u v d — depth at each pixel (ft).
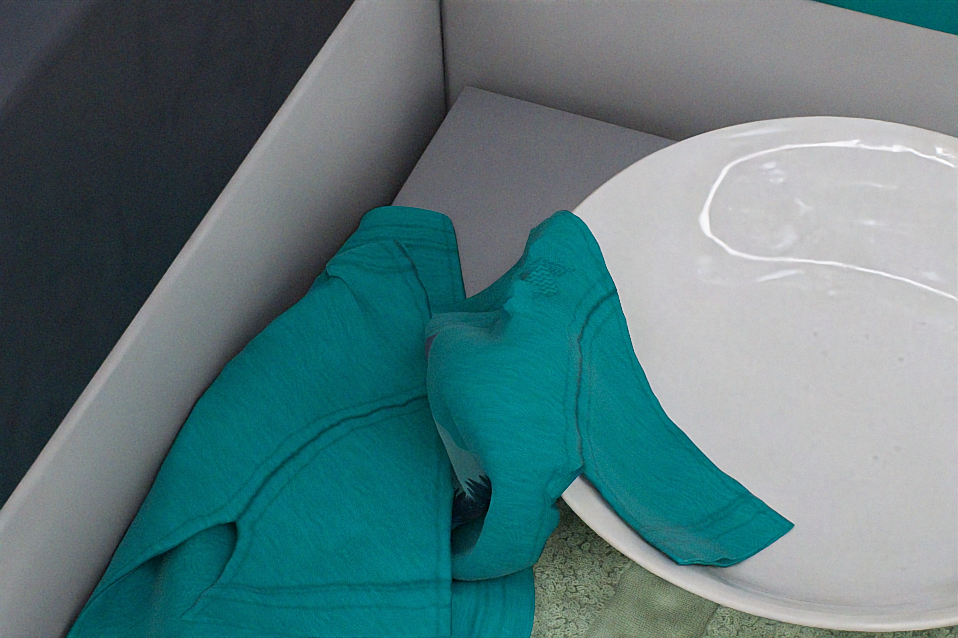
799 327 2.456
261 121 2.379
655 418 2.348
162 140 2.163
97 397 2.186
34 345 2.030
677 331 2.430
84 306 2.104
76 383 2.134
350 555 2.266
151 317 2.254
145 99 2.103
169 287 2.277
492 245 2.643
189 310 2.339
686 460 2.323
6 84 1.883
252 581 2.249
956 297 2.435
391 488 2.309
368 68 2.637
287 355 2.434
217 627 2.188
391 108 2.750
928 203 2.440
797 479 2.331
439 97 2.911
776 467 2.342
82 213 2.047
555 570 2.307
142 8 2.045
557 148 2.752
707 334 2.440
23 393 2.036
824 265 2.477
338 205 2.670
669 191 2.431
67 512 2.195
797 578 2.214
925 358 2.421
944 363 2.412
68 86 1.954
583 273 2.348
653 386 2.386
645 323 2.413
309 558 2.270
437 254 2.608
